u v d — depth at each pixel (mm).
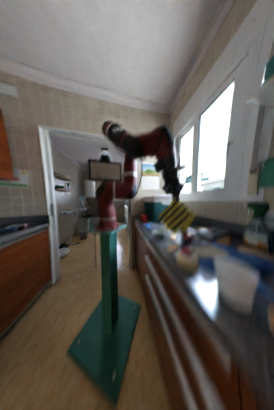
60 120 1103
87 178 4003
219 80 740
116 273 798
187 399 340
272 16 535
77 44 846
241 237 602
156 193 1425
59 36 820
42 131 1108
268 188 509
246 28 621
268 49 531
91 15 738
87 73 1003
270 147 504
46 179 1121
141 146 338
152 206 1011
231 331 193
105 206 665
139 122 1297
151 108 1302
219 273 254
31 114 1048
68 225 2612
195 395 319
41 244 1045
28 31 816
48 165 1140
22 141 1046
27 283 903
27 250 897
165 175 424
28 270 909
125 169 666
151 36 808
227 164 687
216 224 745
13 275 794
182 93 1127
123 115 1245
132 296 1030
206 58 853
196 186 967
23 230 852
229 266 282
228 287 239
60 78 1038
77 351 688
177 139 1289
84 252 1904
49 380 613
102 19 749
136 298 1010
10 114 1016
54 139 2006
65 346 721
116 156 2752
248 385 187
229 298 242
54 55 908
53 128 1087
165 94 1184
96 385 586
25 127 1045
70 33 804
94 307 940
